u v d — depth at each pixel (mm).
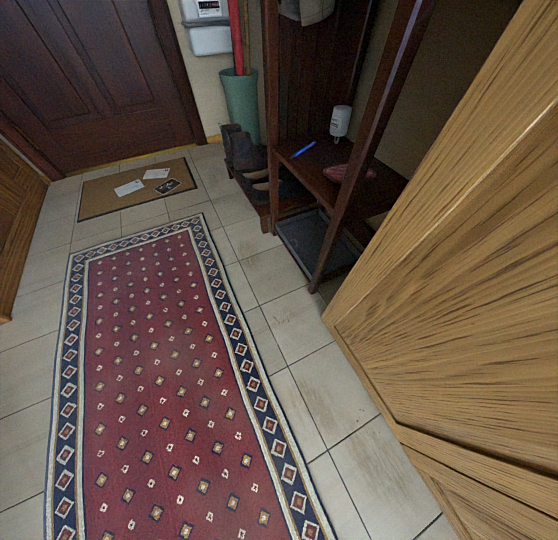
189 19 837
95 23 814
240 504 444
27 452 488
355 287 372
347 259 772
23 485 452
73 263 820
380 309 330
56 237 919
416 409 343
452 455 297
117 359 618
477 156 142
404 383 348
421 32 179
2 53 755
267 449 500
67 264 817
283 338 666
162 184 1132
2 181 852
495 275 162
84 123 1055
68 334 654
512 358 172
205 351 635
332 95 590
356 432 527
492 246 156
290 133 895
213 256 842
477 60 314
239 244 895
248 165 951
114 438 508
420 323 260
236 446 505
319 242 820
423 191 189
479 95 127
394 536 419
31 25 739
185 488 458
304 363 624
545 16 91
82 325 675
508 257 149
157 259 839
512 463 209
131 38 901
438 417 297
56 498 435
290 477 468
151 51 959
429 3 161
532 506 200
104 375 592
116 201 1050
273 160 599
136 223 970
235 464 485
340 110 483
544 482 180
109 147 1193
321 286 777
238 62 831
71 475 461
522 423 183
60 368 595
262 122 1189
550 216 120
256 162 955
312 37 565
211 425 529
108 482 459
